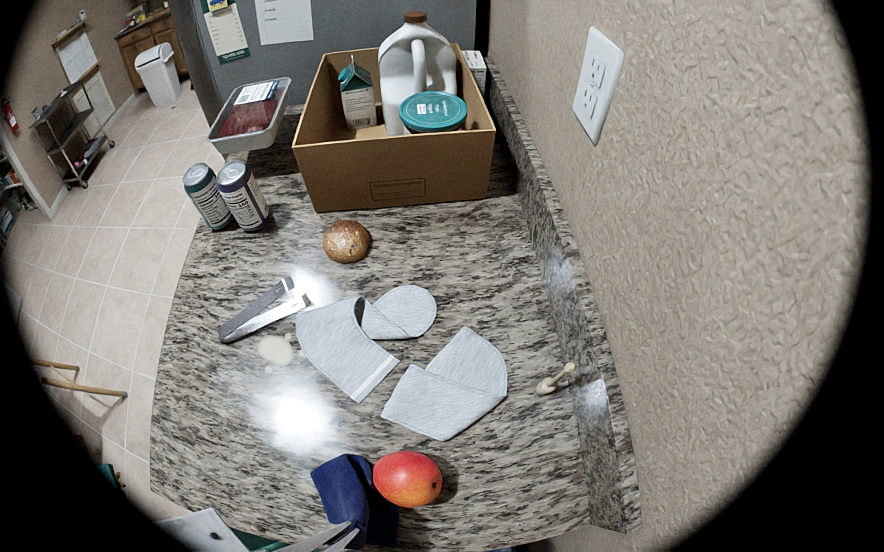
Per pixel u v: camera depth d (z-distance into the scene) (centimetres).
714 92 16.8
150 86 258.6
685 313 20.2
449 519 24.9
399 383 38.0
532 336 42.8
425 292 48.1
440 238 55.1
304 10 69.7
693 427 15.4
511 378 38.7
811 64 7.8
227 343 40.6
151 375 102.4
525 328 43.8
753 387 10.9
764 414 8.8
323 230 56.2
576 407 33.7
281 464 28.9
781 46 9.8
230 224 56.7
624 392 27.1
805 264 9.1
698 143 19.2
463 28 77.1
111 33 236.6
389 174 54.1
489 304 46.7
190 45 69.9
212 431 30.2
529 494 26.7
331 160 50.8
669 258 23.0
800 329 8.4
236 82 80.3
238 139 57.5
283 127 77.7
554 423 33.6
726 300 15.8
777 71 10.6
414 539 22.7
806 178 9.4
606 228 34.1
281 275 49.7
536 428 33.4
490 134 50.6
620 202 31.2
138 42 259.6
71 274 130.8
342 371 39.3
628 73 27.4
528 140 56.3
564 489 26.5
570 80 40.3
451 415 34.8
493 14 73.9
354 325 42.7
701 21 16.3
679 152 21.6
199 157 214.2
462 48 80.9
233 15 67.0
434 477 25.5
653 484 16.9
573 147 41.7
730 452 10.2
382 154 51.1
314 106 61.5
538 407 35.5
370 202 58.2
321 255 52.7
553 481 27.6
